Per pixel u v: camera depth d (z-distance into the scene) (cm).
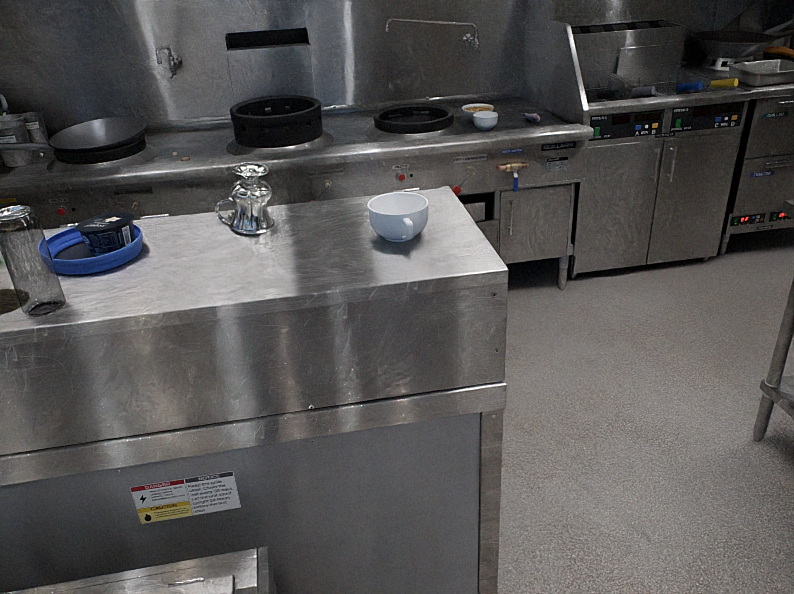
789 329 221.6
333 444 132.9
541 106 353.0
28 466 120.8
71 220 283.1
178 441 124.0
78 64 332.4
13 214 105.9
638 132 320.6
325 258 126.6
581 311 329.4
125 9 324.9
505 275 120.2
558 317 325.5
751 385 274.0
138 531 134.4
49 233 142.6
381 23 348.2
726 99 319.5
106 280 122.5
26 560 132.7
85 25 325.1
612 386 277.2
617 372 285.3
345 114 361.8
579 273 363.5
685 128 324.0
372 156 288.4
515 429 256.8
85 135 317.6
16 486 124.2
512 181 310.3
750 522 214.3
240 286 118.3
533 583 198.2
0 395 113.8
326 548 145.9
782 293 336.1
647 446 245.8
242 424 124.8
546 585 197.4
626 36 361.4
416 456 138.2
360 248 129.7
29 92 334.4
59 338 110.7
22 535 129.7
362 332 120.6
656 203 340.7
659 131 322.3
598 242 345.4
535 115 329.5
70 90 337.2
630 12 381.0
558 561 204.4
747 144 336.3
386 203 135.8
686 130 324.6
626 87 349.7
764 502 221.1
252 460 131.1
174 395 119.8
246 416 124.7
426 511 146.1
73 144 311.6
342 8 341.6
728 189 344.3
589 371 286.7
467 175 305.0
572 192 321.8
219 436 125.1
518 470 238.0
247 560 124.4
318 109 309.0
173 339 114.6
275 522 139.8
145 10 326.6
